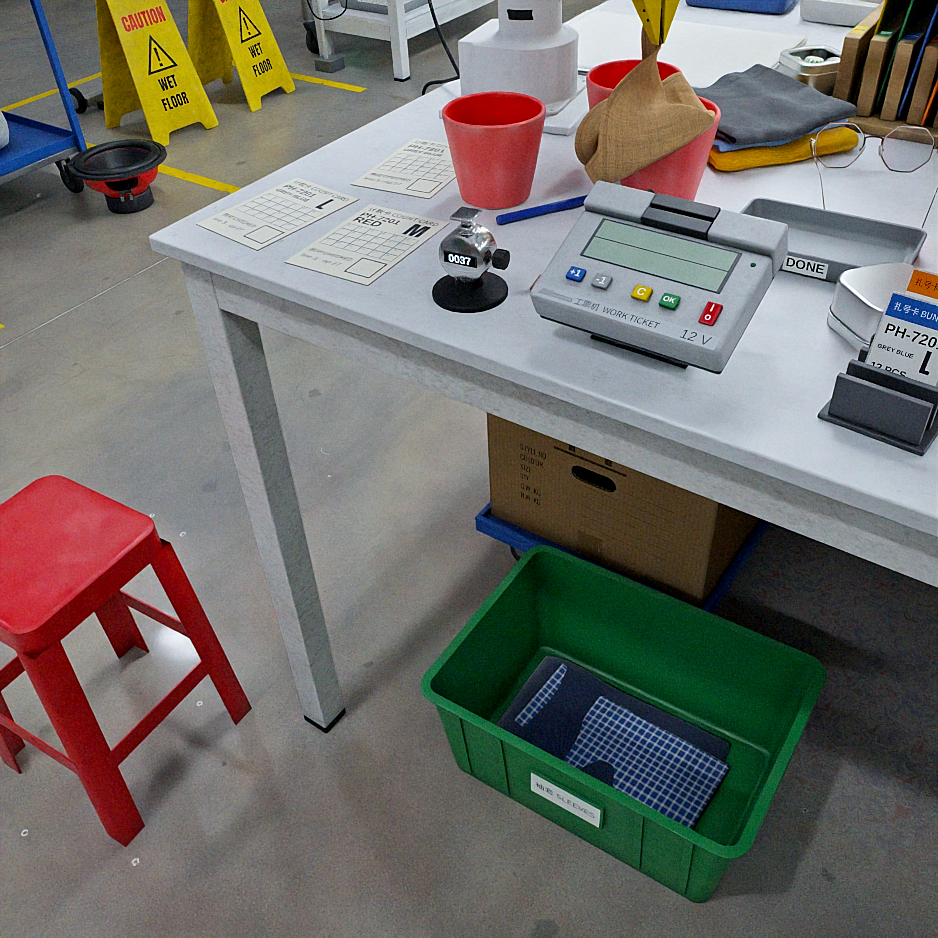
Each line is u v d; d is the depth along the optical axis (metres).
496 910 1.334
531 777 1.338
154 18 3.486
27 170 3.125
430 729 1.567
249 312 1.005
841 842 1.386
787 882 1.345
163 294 2.732
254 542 1.927
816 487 0.673
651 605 1.489
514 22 1.157
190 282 1.041
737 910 1.318
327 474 2.081
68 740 1.297
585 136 0.970
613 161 0.914
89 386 2.388
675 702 1.568
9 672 1.489
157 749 1.563
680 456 0.757
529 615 1.607
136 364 2.456
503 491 1.711
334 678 1.527
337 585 1.825
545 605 1.628
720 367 0.715
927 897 1.319
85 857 1.424
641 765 1.484
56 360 2.489
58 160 3.203
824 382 0.749
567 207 1.002
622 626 1.550
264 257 0.957
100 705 1.636
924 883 1.334
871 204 0.982
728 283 0.723
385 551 1.890
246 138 3.632
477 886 1.362
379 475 2.069
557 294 0.765
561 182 1.060
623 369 0.776
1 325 2.640
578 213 0.998
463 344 0.816
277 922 1.336
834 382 0.748
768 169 1.060
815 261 0.856
